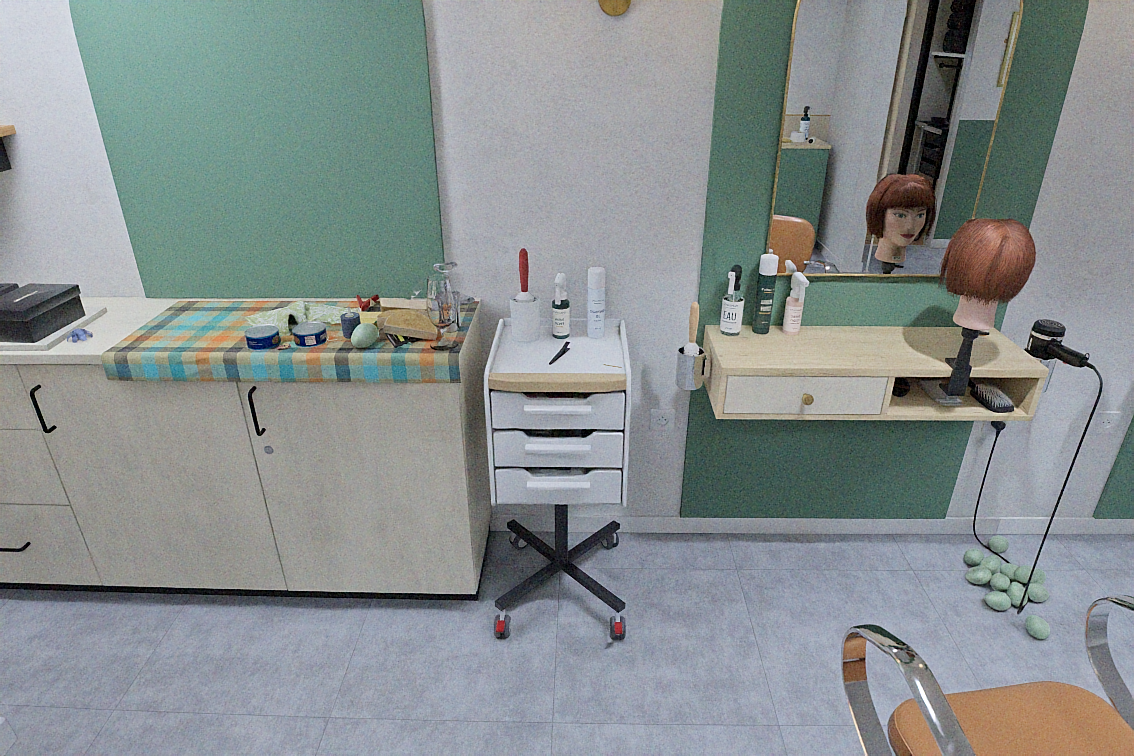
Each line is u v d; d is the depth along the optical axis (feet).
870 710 4.478
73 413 6.234
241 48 6.059
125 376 5.975
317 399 6.115
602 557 7.996
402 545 6.825
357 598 7.421
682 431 7.781
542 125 6.368
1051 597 7.361
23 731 5.947
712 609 7.272
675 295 7.072
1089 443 7.748
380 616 7.194
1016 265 5.408
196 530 6.803
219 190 6.621
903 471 7.883
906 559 7.927
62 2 5.967
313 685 6.427
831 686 6.401
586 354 6.290
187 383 6.071
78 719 6.067
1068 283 6.922
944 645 6.809
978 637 6.891
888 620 7.111
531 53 6.099
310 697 6.310
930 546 8.121
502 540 8.264
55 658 6.665
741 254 6.801
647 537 8.305
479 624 7.100
